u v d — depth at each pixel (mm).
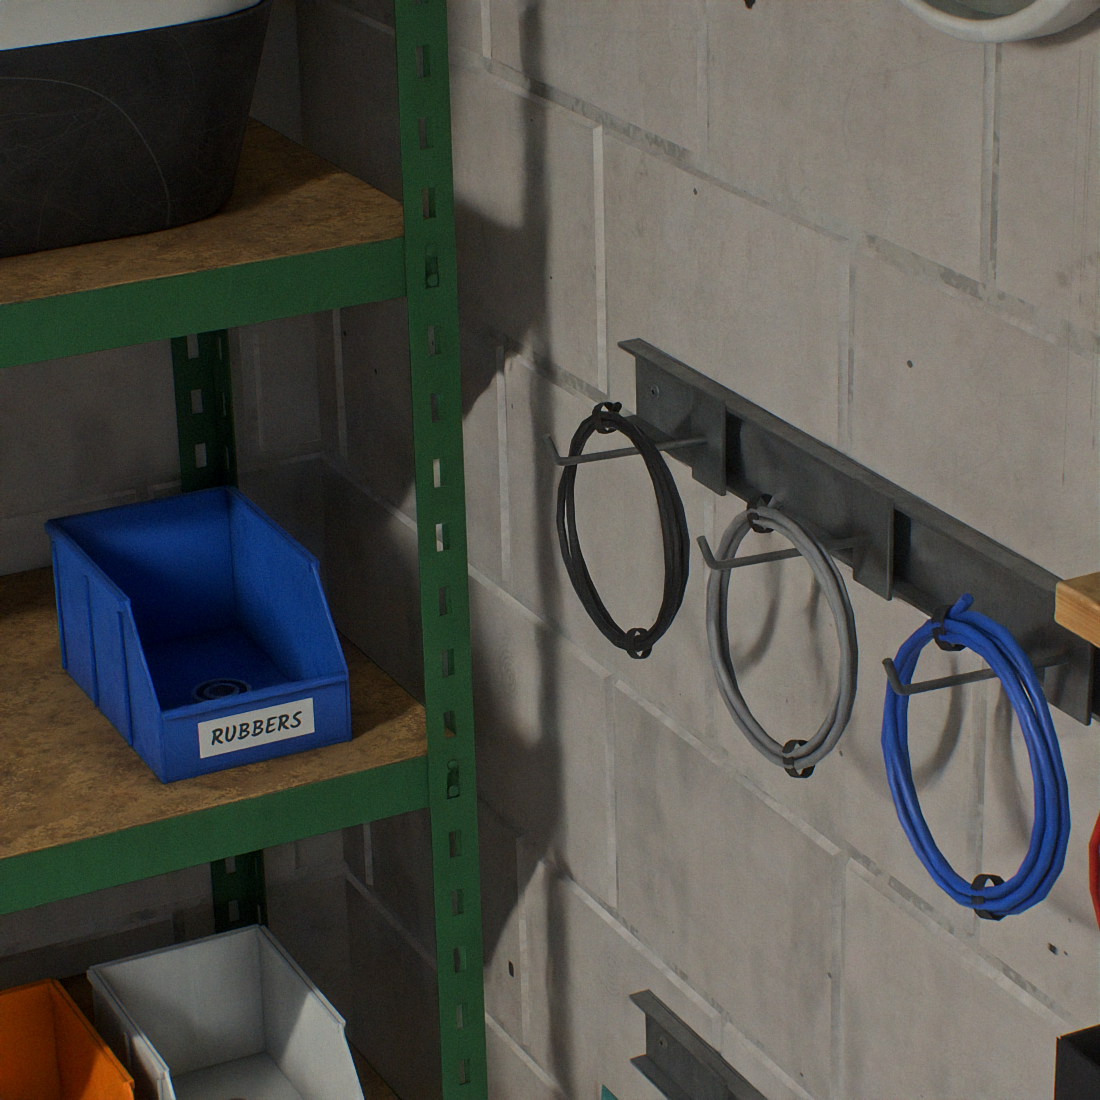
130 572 2459
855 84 1838
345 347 2652
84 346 2068
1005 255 1733
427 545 2239
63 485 2655
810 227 1920
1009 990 1885
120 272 2089
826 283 1914
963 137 1747
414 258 2157
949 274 1798
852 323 1906
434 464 2528
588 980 2453
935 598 1863
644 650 2047
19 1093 2573
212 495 2468
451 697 2293
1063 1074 1284
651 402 2147
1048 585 1735
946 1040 1965
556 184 2225
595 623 2083
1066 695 1724
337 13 2524
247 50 2149
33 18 2044
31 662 2474
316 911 2921
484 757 2553
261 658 2459
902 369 1854
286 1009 2595
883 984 2024
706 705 2174
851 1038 2078
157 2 2083
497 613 2471
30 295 2047
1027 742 1647
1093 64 1625
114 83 2092
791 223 1937
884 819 1980
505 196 2305
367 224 2178
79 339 2065
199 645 2486
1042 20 1590
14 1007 2543
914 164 1798
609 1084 2456
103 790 2262
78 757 2313
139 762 2302
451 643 2277
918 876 1956
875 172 1837
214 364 2667
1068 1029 1839
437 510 2233
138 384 2656
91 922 2812
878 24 1802
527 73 2232
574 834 2422
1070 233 1673
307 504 2770
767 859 2136
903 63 1787
